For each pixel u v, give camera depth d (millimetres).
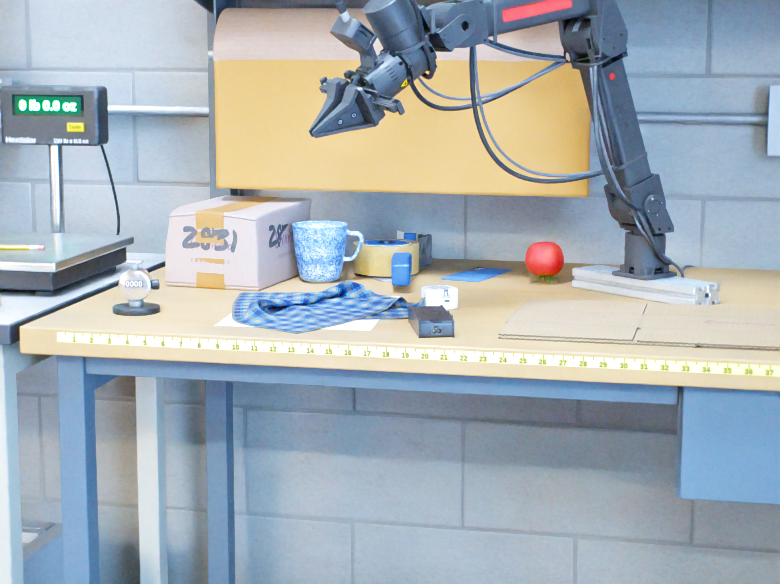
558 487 2893
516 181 2555
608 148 2400
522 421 2890
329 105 2147
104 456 3081
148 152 2964
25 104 2767
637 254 2442
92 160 2992
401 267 2479
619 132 2374
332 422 2969
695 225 2767
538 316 2261
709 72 2722
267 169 2642
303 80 2605
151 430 2905
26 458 3119
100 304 2394
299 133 2621
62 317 2290
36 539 2793
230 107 2640
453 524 2948
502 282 2598
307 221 2630
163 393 2927
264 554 3040
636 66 2746
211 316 2299
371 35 2124
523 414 2886
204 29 2904
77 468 2294
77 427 2284
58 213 2803
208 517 2938
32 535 2829
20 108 2771
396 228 2884
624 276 2458
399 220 2881
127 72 2951
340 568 3011
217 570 2951
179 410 3032
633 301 2425
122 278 2312
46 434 3100
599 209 2799
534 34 2521
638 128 2392
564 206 2812
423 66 2179
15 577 2359
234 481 3031
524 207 2828
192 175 2952
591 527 2891
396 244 2644
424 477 2947
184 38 2915
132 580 3110
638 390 2104
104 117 2770
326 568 3017
